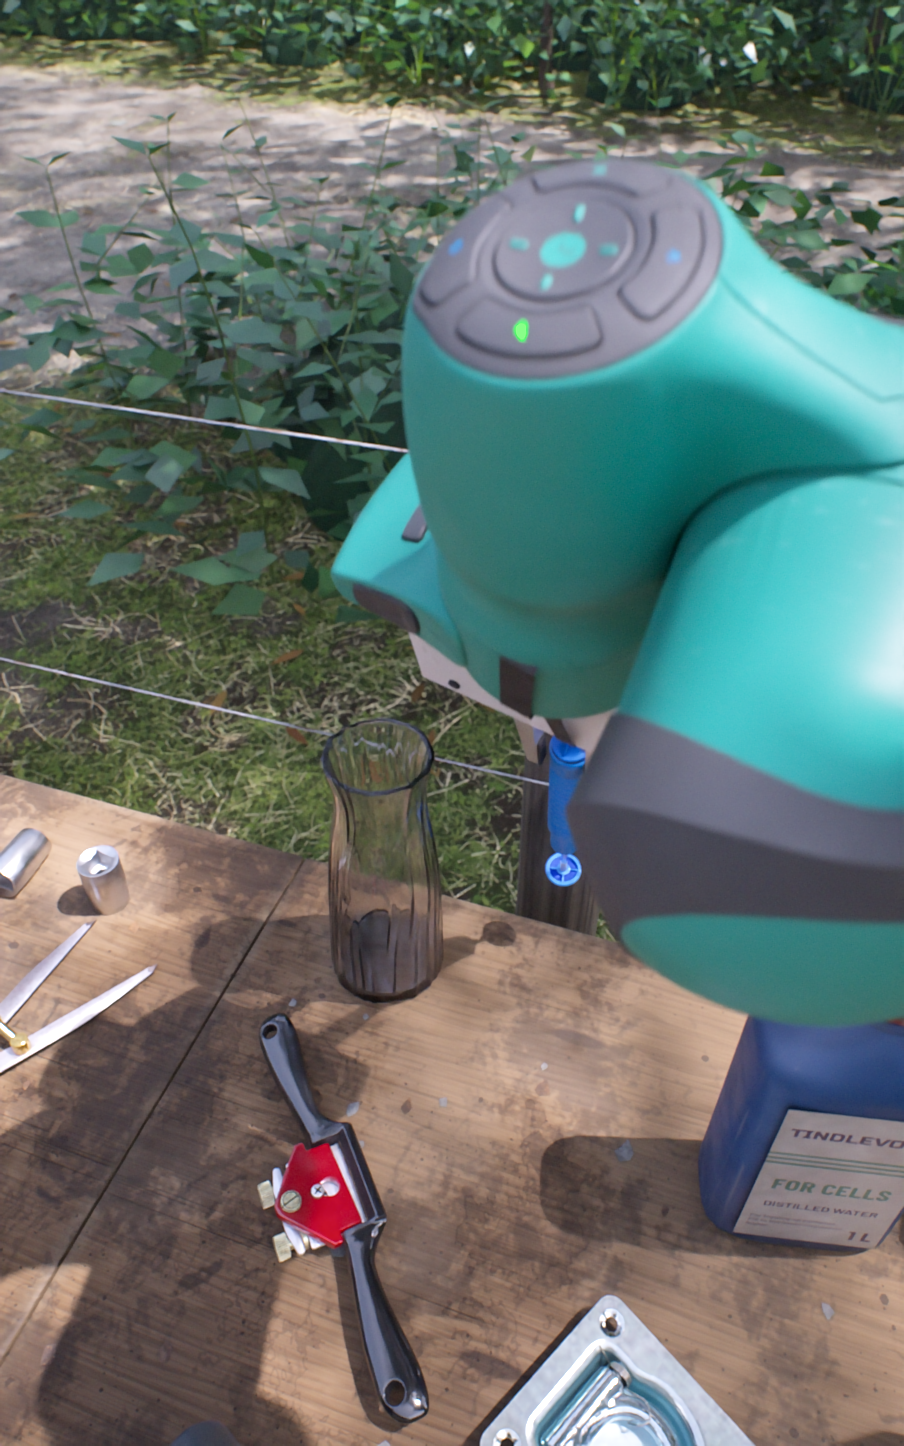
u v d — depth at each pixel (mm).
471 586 296
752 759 196
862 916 177
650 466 225
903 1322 530
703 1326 526
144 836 789
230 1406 493
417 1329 521
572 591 266
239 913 731
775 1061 456
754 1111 480
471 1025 663
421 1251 551
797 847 180
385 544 360
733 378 208
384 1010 670
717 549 232
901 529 211
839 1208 516
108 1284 535
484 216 224
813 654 203
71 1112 609
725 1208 541
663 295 200
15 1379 499
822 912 182
